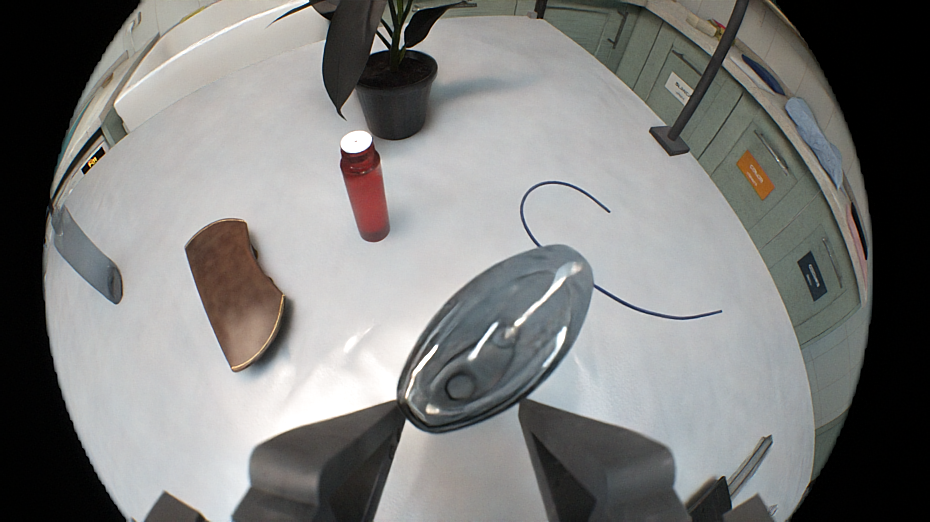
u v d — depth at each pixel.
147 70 0.515
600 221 0.376
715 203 0.421
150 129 0.424
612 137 0.453
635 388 0.291
